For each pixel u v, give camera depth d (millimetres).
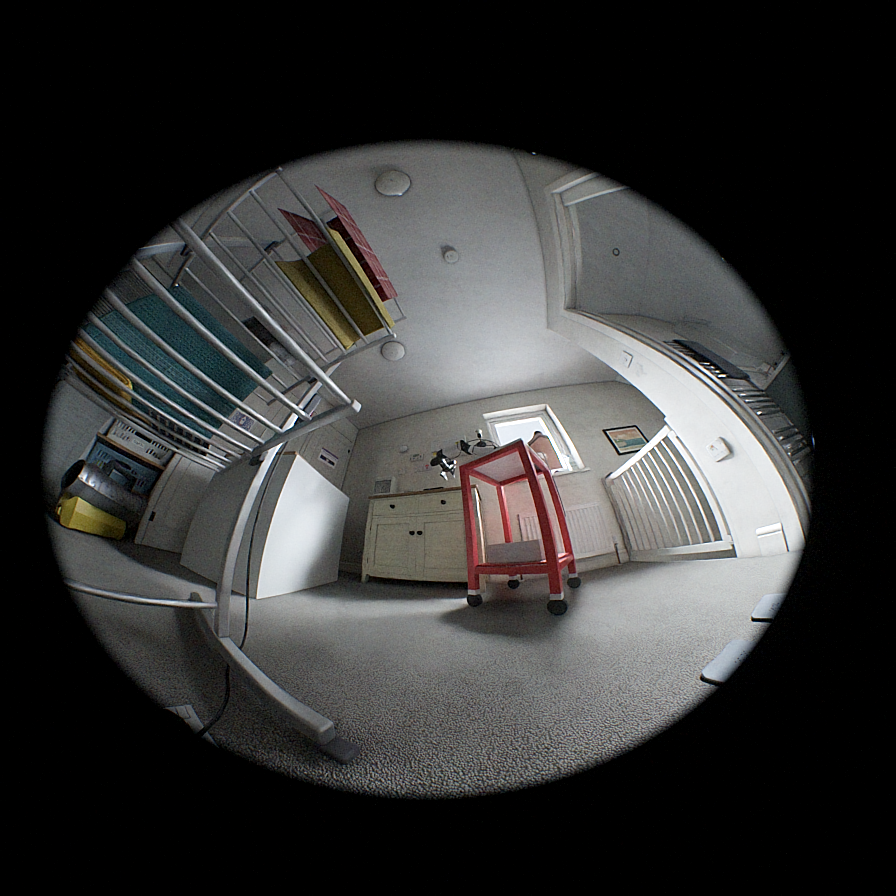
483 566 741
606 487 1150
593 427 1473
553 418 1773
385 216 390
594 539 951
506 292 984
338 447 2313
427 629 407
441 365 1784
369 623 429
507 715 73
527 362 1659
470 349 1582
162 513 499
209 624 136
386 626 418
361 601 662
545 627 328
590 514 1046
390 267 814
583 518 1056
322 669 167
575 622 307
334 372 1796
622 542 914
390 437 2418
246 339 1158
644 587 347
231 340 302
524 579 1069
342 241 148
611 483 1077
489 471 1080
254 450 296
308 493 876
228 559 207
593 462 1318
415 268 834
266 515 603
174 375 182
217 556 472
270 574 521
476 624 428
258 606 362
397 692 136
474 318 1260
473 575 679
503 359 1662
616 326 545
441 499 1267
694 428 344
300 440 1741
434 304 1148
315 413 1985
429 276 903
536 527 1160
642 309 692
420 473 1922
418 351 1620
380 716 80
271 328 104
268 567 521
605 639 183
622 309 802
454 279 922
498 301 1076
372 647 283
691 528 649
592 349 838
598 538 942
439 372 1873
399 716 83
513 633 333
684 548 395
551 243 436
